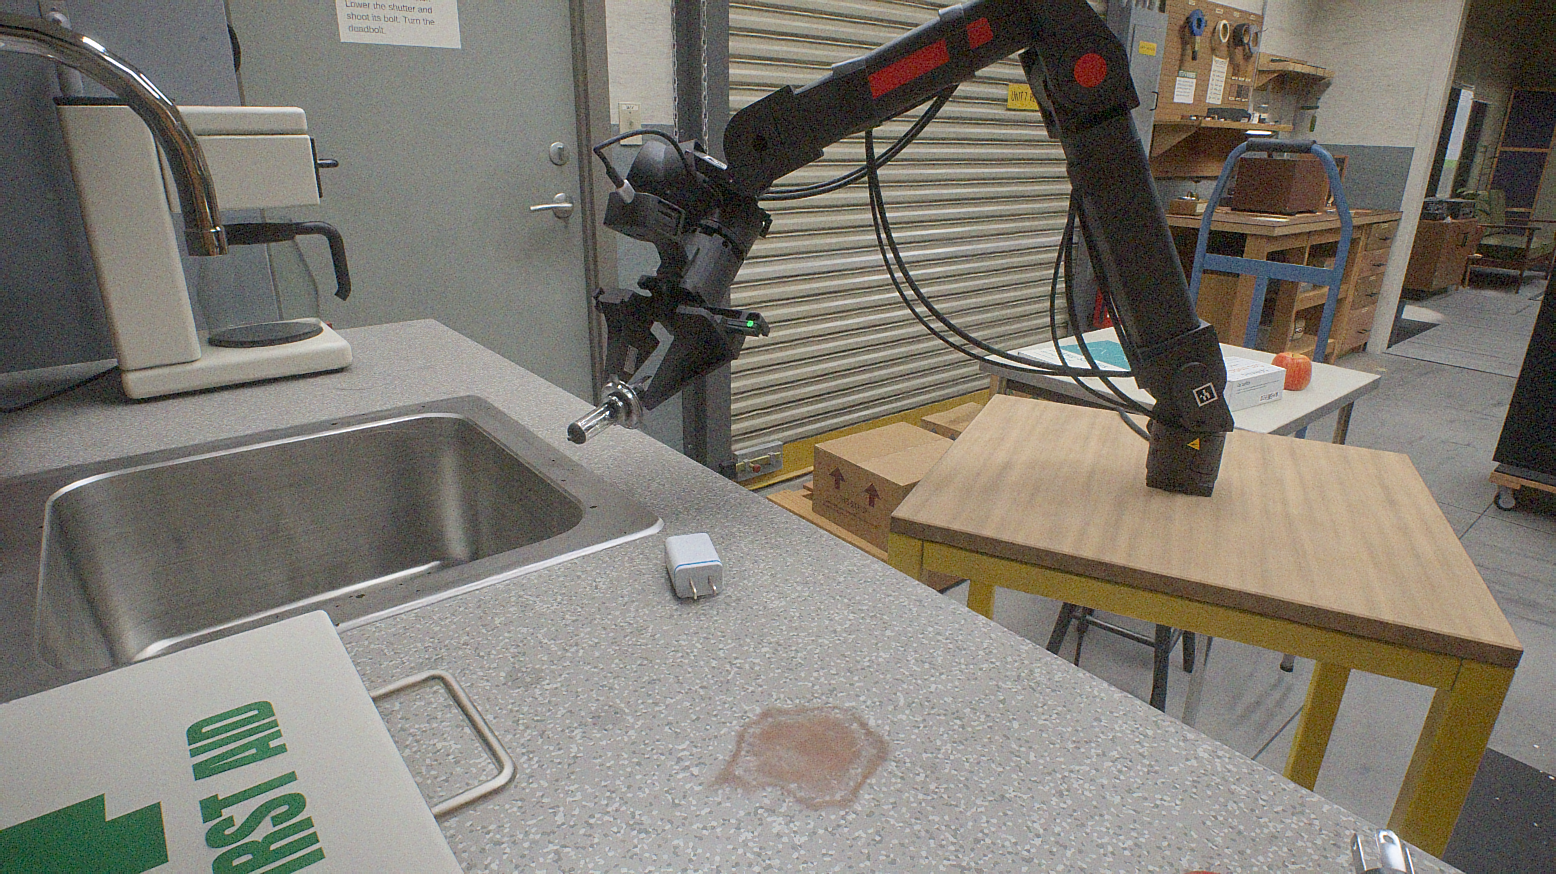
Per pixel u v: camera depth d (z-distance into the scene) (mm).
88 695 328
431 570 912
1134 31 3590
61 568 618
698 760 406
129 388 896
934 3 2880
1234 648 2068
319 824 270
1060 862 350
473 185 2165
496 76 2124
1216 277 4047
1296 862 350
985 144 3260
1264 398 1521
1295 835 364
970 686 464
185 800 278
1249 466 787
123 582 737
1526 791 1595
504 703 443
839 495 2388
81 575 688
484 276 2250
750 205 689
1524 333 5706
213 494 775
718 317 634
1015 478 751
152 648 760
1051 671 478
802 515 2486
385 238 2064
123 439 804
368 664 473
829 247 2880
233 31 1405
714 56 2369
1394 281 4879
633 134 588
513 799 379
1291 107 5036
